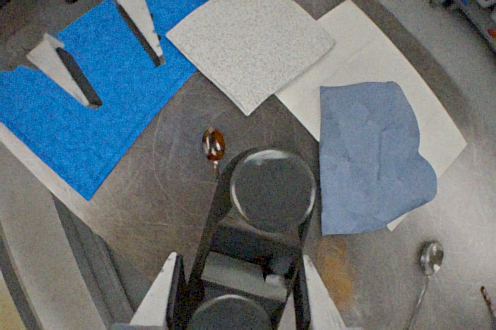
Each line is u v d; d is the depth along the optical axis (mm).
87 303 1149
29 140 443
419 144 468
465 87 1338
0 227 1339
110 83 438
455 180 484
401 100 428
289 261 116
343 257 492
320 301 106
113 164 455
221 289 112
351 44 447
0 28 88
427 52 452
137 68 437
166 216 473
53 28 120
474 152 479
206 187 470
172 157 462
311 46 433
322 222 468
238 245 116
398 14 1275
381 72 455
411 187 450
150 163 462
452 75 1327
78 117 443
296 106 459
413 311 512
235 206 112
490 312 525
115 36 428
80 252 1190
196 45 425
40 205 1093
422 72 457
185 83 448
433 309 514
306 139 466
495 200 493
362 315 507
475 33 1291
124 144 452
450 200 488
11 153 1060
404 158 467
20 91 430
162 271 116
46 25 102
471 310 520
